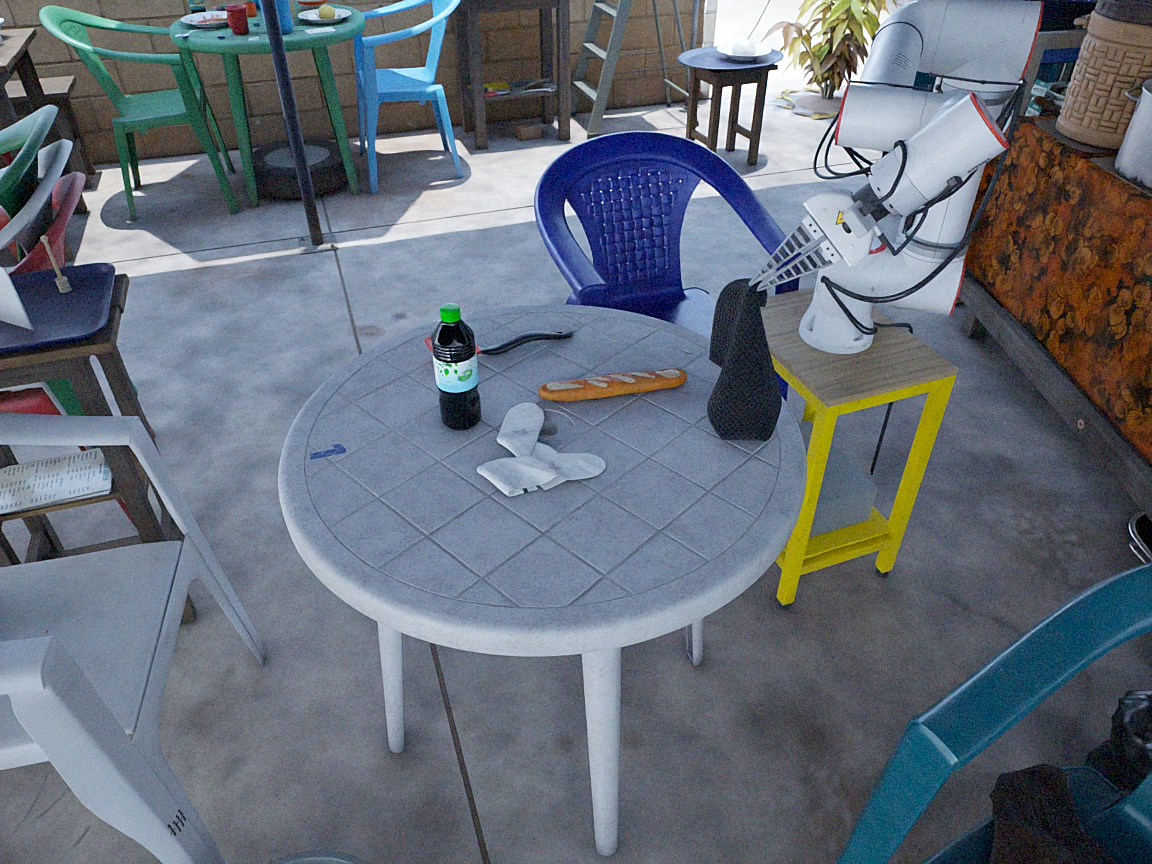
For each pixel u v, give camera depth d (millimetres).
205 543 1612
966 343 2837
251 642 1760
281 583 1992
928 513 2177
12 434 1354
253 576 2010
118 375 1719
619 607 1017
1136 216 2015
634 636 1016
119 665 1295
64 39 3168
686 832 1517
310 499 1173
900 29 1292
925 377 1618
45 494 1675
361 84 4122
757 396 1238
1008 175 2543
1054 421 2490
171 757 1636
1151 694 1432
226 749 1649
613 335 1519
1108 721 1694
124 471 1622
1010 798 1117
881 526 1925
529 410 1331
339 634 1872
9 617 1385
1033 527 2135
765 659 1816
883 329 1758
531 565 1072
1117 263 2087
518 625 996
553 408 1342
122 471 1621
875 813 1056
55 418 1391
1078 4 2505
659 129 4602
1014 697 967
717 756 1635
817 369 1638
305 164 3240
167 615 1391
